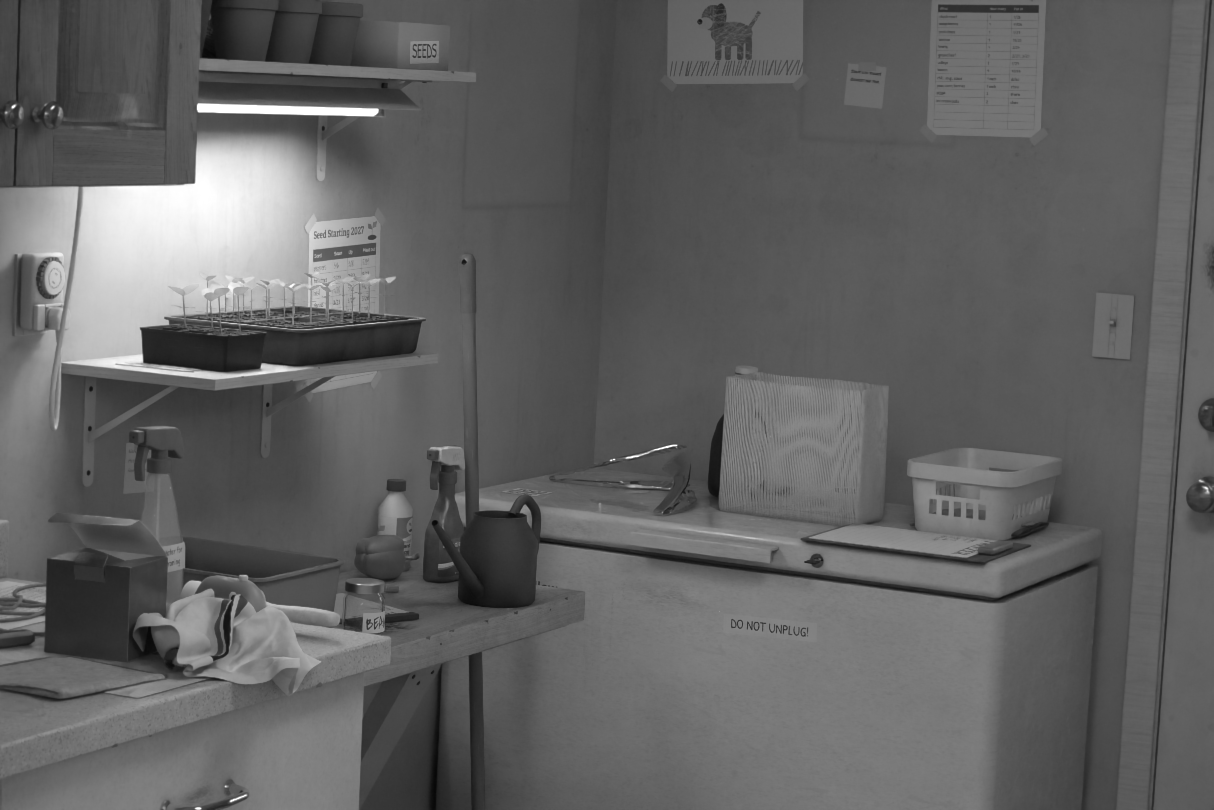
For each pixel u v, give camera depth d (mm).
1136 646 5123
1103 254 5113
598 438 5608
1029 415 5199
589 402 5575
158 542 3528
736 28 5407
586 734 4992
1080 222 5128
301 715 3601
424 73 4398
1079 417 5156
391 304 4894
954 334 5253
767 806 4842
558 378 5453
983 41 5186
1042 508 5073
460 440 5146
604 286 5577
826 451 5091
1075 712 5028
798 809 4815
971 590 4642
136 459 3766
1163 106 5043
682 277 5498
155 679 3380
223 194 4427
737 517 4983
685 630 4888
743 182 5425
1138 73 5060
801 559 4775
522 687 5044
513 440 5320
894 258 5296
